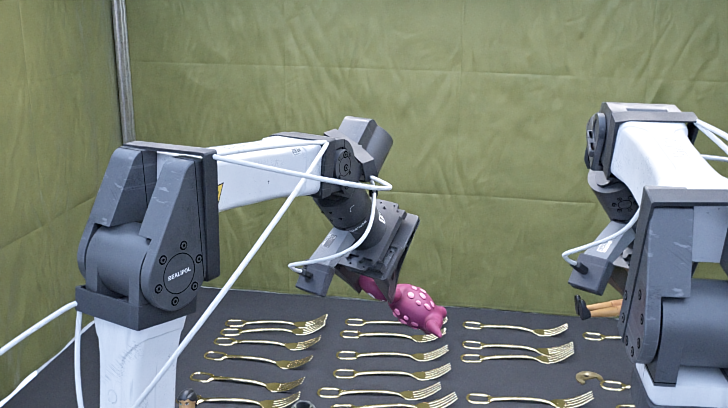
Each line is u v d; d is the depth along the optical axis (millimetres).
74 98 1299
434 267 1482
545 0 1297
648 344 483
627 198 733
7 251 1134
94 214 604
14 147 1136
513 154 1390
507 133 1381
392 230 903
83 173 1344
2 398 1138
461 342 1353
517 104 1361
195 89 1449
